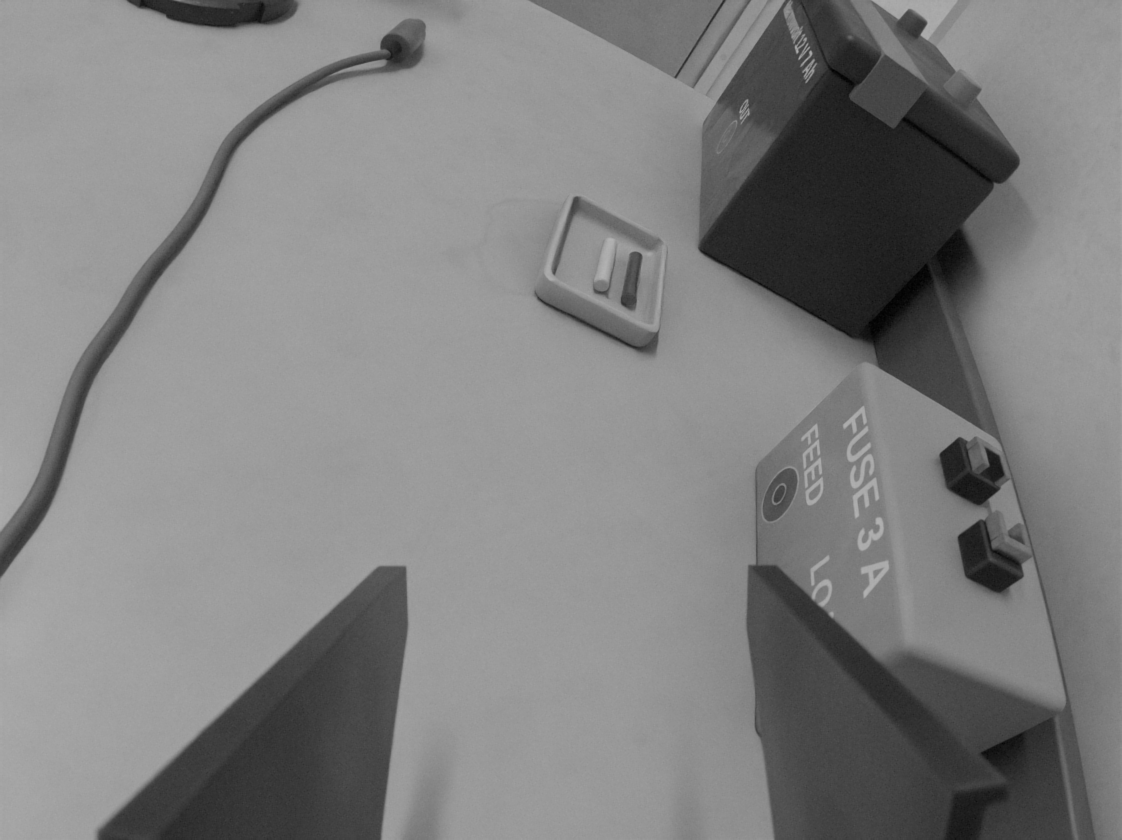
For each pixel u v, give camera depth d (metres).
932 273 0.381
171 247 0.226
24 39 0.258
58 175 0.226
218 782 0.052
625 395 0.286
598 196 0.370
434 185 0.315
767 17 1.460
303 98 0.314
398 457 0.223
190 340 0.214
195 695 0.156
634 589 0.232
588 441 0.262
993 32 0.437
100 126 0.249
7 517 0.157
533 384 0.268
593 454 0.260
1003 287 0.346
